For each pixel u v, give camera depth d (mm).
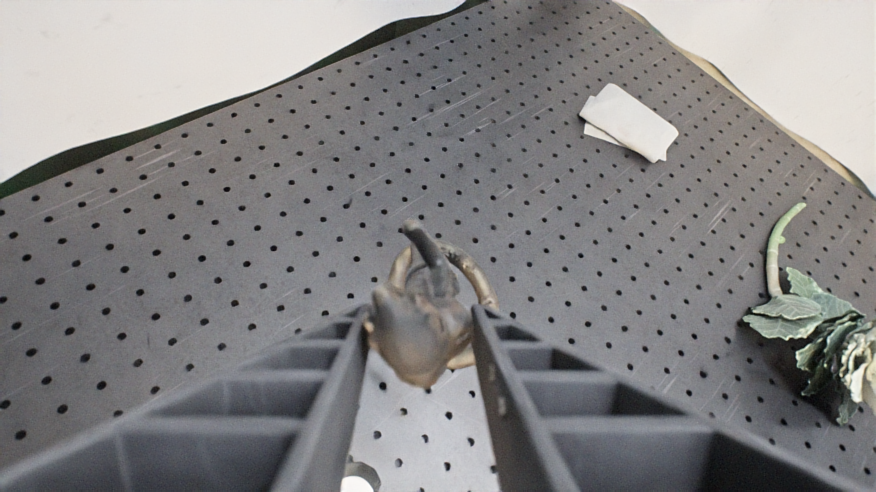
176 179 408
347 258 402
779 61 586
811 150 664
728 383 412
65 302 341
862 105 551
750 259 489
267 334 358
